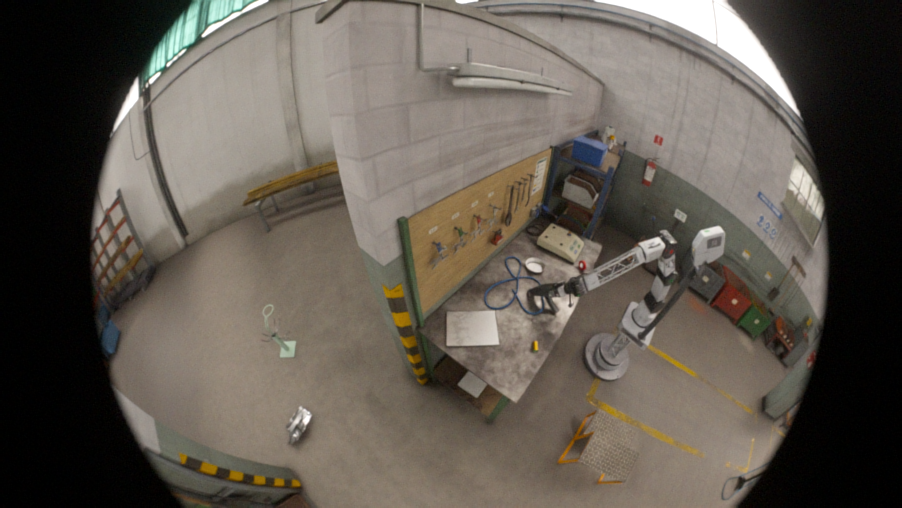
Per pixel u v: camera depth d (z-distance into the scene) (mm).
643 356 1982
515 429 1614
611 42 1966
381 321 2398
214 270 2794
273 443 1234
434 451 1477
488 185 1238
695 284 2497
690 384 1563
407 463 1380
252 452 1067
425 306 1293
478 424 1661
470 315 1410
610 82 2447
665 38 1224
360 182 710
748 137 1053
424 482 1265
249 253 3154
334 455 1328
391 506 1066
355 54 428
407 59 551
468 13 548
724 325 2013
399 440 1527
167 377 1074
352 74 462
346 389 1815
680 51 1233
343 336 2228
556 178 2278
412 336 1375
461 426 1649
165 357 1268
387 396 1815
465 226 1246
